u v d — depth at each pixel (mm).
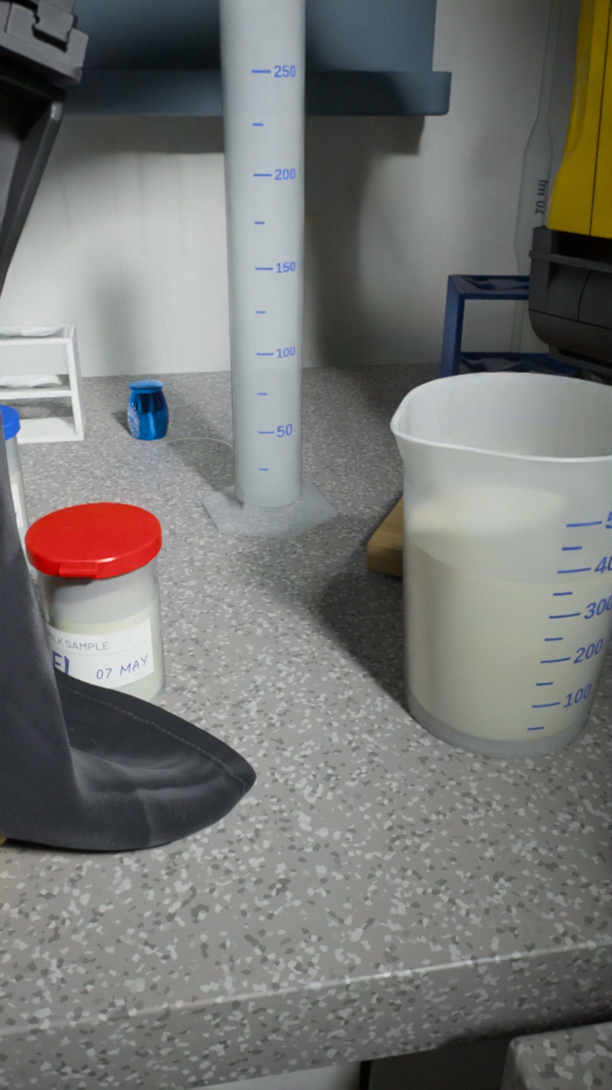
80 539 330
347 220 803
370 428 665
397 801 317
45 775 258
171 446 629
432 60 743
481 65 762
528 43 760
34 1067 247
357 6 715
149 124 740
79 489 561
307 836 302
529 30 755
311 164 776
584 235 435
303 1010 255
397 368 808
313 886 283
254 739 346
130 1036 248
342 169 782
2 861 291
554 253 431
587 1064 232
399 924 270
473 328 871
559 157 809
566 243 433
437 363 823
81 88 659
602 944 265
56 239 769
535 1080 228
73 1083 253
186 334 826
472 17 744
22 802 258
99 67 705
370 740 346
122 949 262
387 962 258
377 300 842
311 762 335
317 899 278
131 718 342
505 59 763
